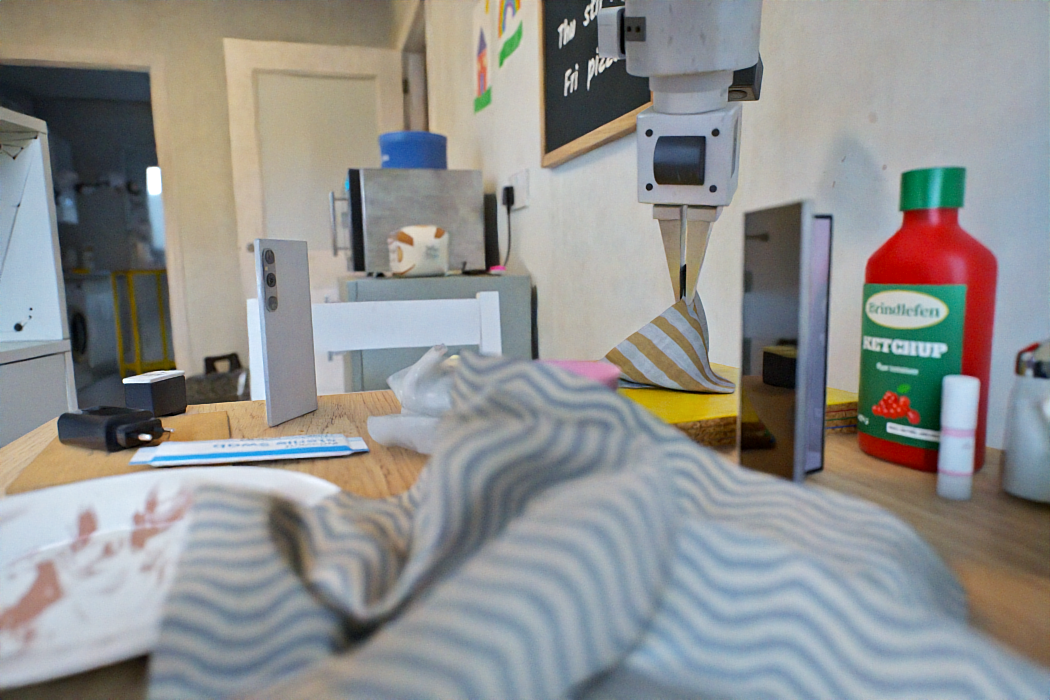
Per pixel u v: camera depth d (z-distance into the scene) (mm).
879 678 178
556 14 1244
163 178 3660
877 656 180
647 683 185
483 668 143
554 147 1297
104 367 5801
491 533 217
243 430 555
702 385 544
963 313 383
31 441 534
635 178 1014
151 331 6517
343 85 3337
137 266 5414
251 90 3218
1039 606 250
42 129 1109
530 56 1456
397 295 1407
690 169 504
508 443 207
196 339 3813
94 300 5454
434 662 141
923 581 231
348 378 1633
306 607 212
